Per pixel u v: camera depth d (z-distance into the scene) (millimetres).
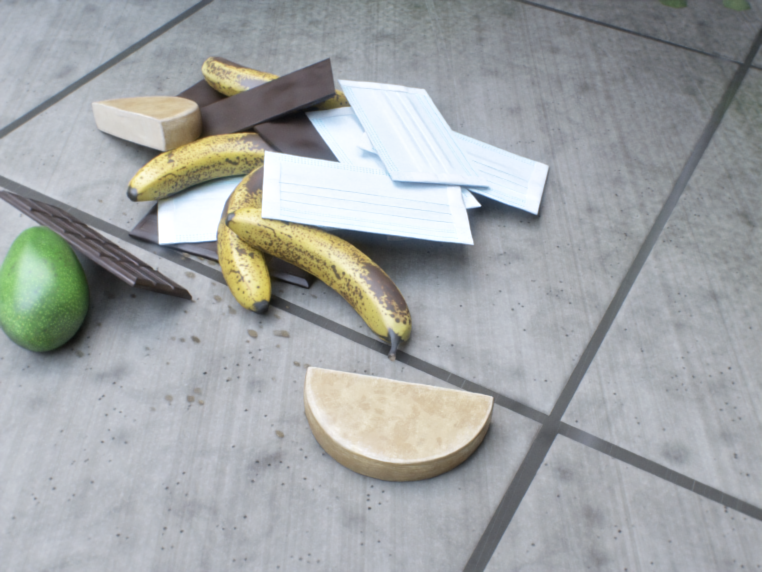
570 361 729
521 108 984
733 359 738
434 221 776
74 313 687
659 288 794
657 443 675
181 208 826
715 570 606
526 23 1118
